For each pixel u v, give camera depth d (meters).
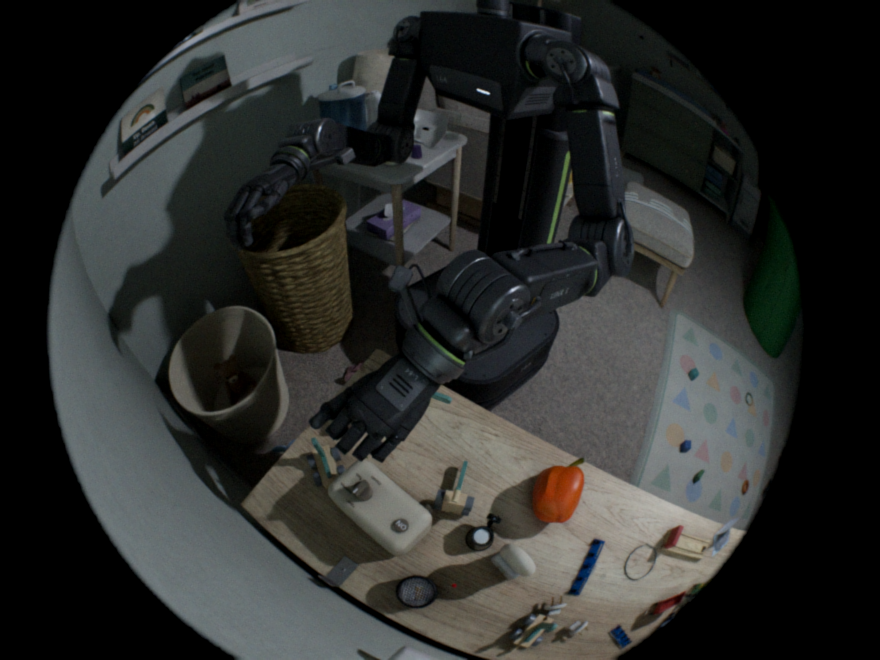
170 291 1.070
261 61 0.875
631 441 1.200
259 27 0.735
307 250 1.040
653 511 0.483
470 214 1.825
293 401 1.311
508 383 1.163
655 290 1.673
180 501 0.262
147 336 1.034
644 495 0.505
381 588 0.436
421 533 0.432
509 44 0.463
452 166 1.447
